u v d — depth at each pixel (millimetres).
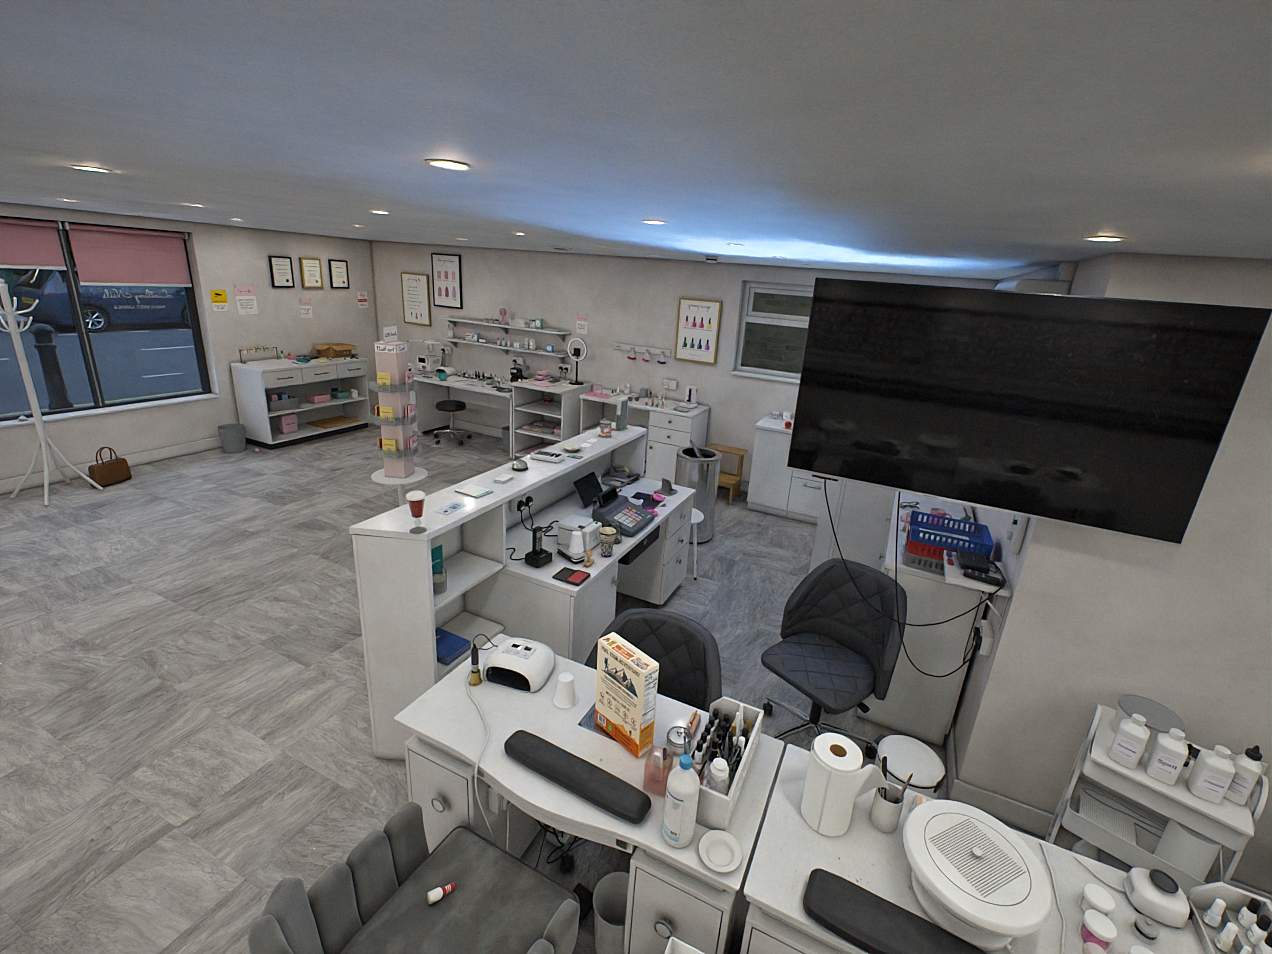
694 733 1797
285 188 1838
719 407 6010
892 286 1917
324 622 3440
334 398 7076
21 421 4817
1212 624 1984
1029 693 2297
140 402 5631
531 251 6485
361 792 2372
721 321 5769
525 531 3093
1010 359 1829
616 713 1726
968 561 2417
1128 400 1728
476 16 446
